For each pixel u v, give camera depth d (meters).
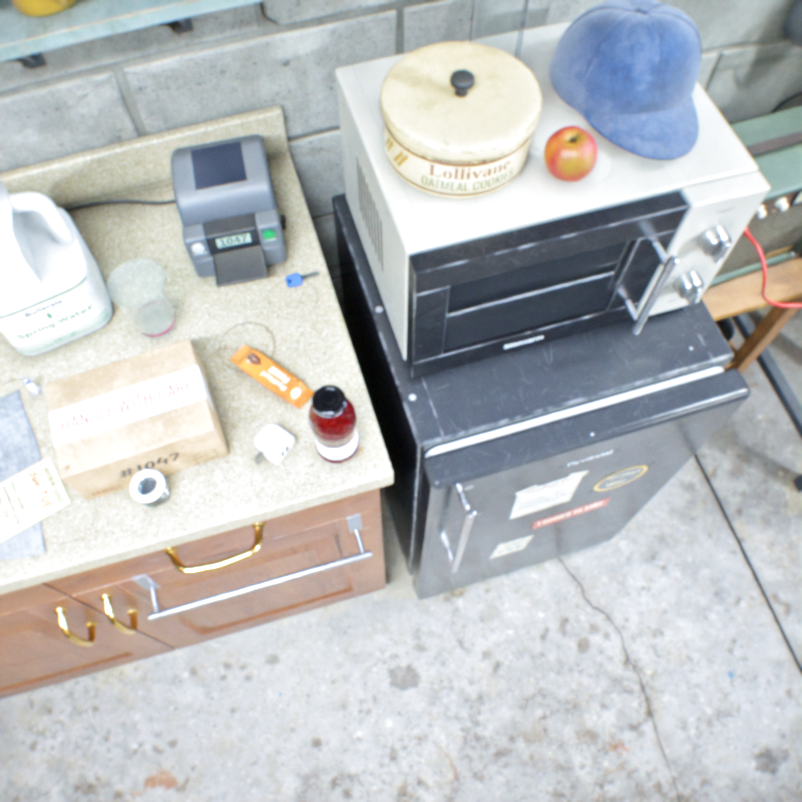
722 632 1.712
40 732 1.625
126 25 0.771
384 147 0.881
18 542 0.898
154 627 1.373
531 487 1.128
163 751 1.609
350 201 1.154
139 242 1.101
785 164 1.281
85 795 1.568
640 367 1.069
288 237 1.101
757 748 1.598
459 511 1.130
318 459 0.946
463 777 1.584
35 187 1.082
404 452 1.182
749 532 1.817
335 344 1.020
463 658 1.695
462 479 1.005
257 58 1.029
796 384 1.997
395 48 1.084
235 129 1.104
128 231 1.110
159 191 1.144
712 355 1.077
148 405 0.886
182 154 1.005
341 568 1.417
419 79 0.837
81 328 1.007
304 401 0.971
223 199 0.986
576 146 0.822
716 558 1.790
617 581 1.769
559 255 0.870
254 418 0.972
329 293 1.057
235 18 0.963
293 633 1.722
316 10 0.989
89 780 1.582
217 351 1.017
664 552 1.798
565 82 0.911
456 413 1.039
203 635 1.553
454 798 1.566
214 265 1.012
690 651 1.694
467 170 0.815
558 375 1.064
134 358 0.915
